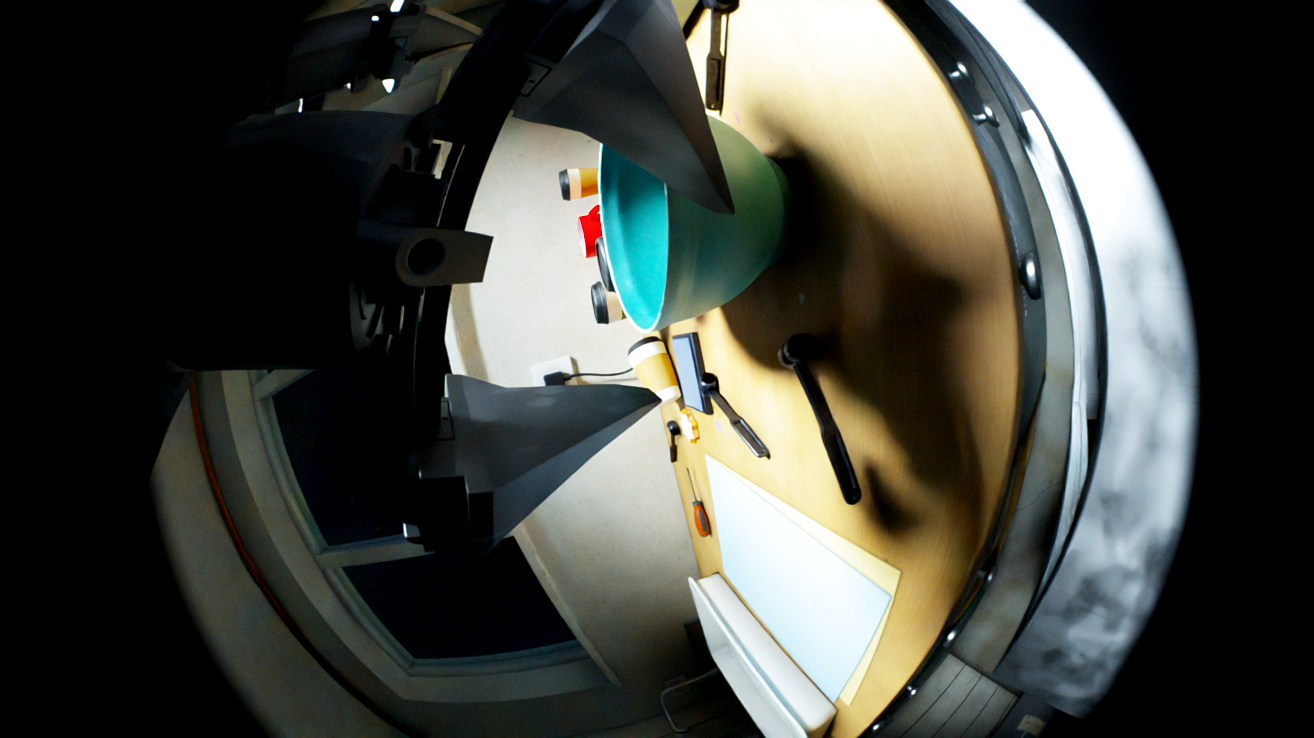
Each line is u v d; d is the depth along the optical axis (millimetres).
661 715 869
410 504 69
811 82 105
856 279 150
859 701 185
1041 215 262
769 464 302
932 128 65
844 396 186
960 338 99
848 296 160
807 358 197
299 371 448
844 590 207
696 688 904
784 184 160
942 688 508
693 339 379
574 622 658
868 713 167
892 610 158
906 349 132
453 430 70
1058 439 358
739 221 133
